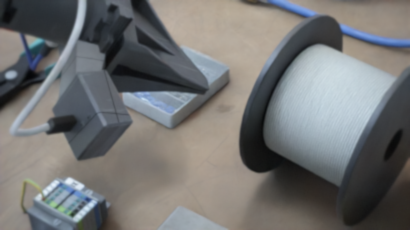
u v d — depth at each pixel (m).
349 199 0.530
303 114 0.548
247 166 0.593
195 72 0.499
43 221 0.561
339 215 0.538
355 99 0.532
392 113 0.517
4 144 0.673
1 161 0.655
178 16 0.857
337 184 0.566
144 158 0.660
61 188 0.580
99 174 0.643
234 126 0.698
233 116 0.710
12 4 0.424
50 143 0.675
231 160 0.660
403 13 0.868
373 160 0.534
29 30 0.445
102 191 0.626
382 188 0.601
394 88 0.499
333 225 0.598
